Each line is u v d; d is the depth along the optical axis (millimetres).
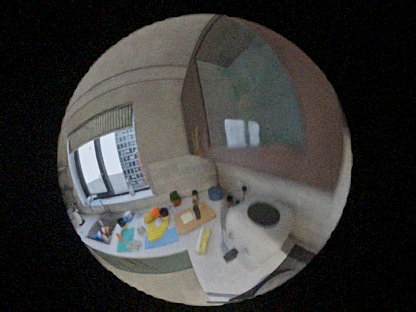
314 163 60
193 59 287
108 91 401
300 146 80
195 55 262
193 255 312
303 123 67
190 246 375
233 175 769
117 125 573
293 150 90
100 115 442
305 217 191
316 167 57
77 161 370
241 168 216
